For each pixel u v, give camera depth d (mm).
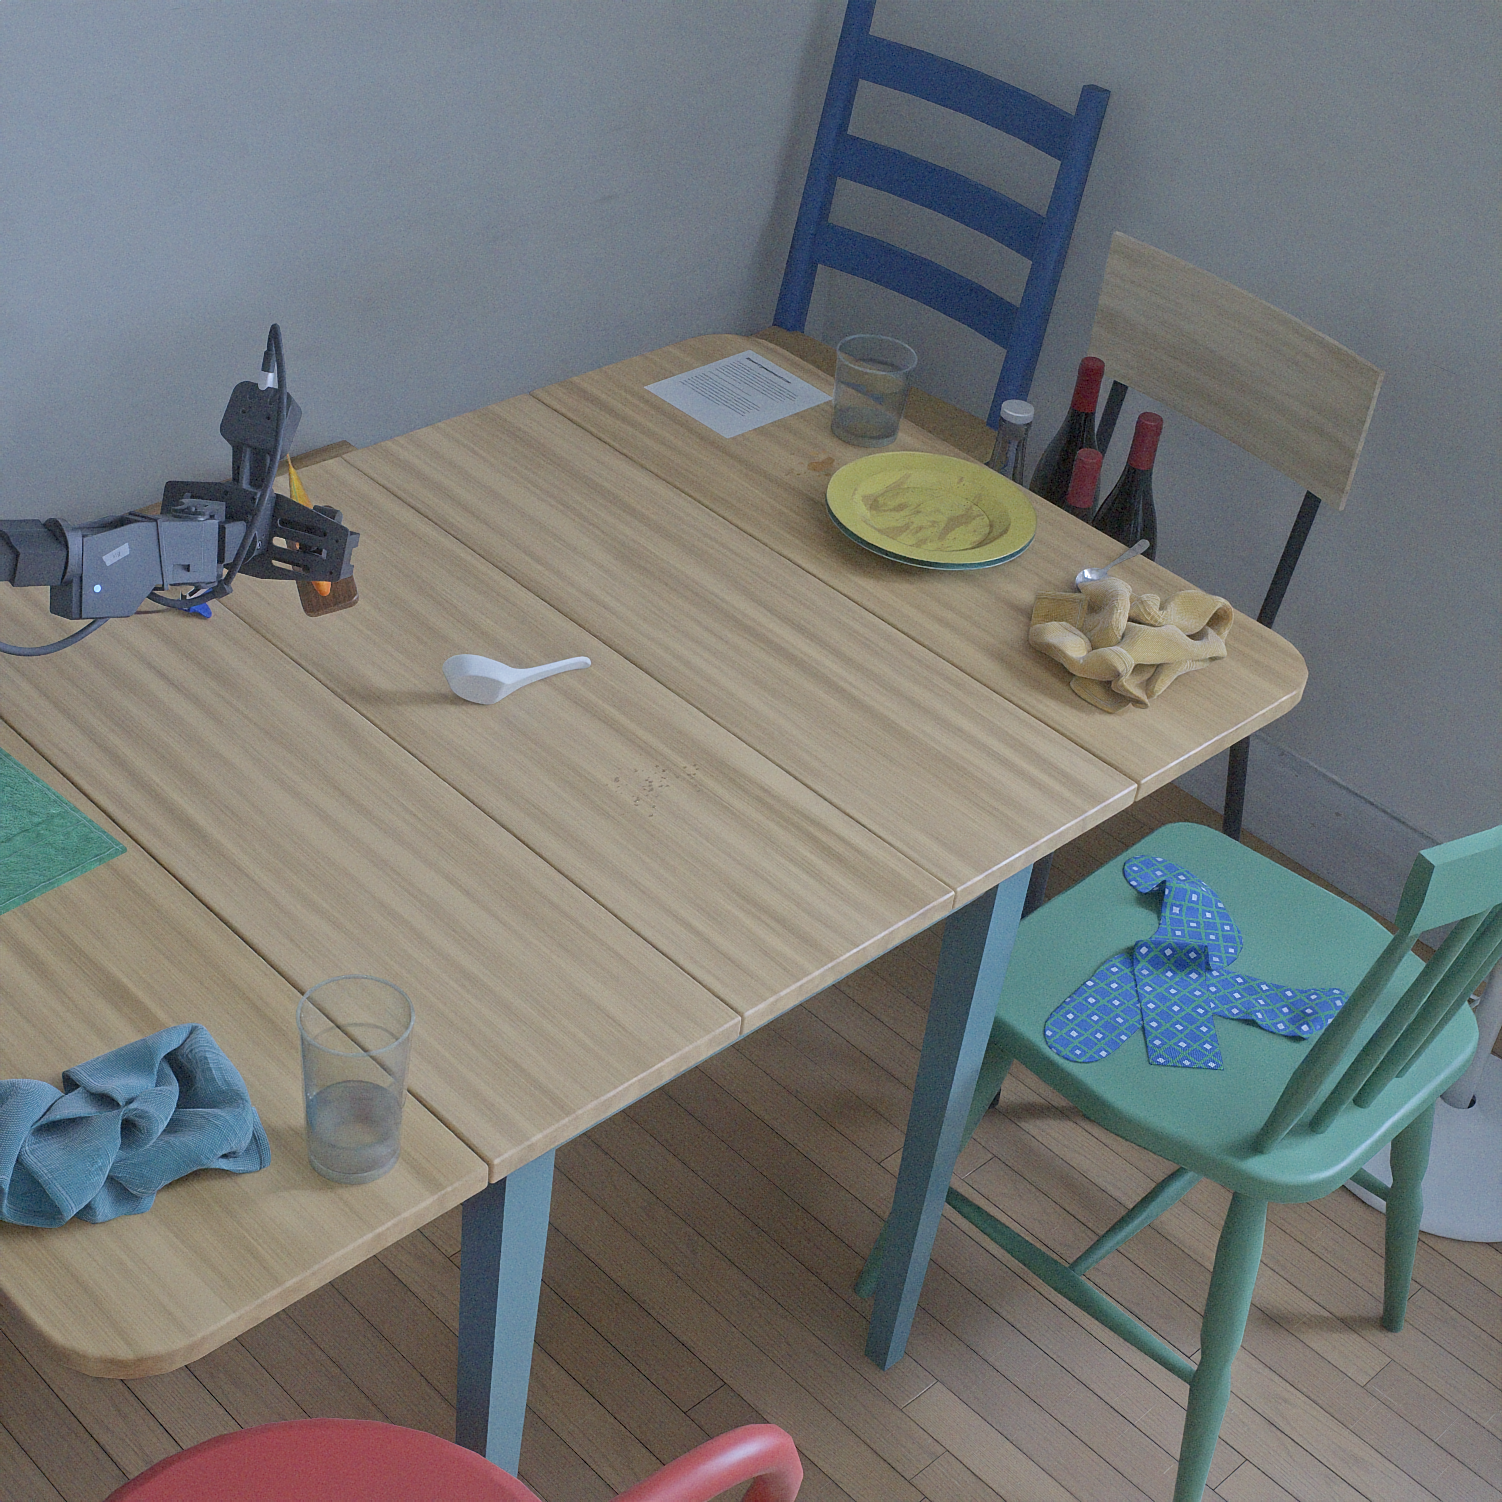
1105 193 3033
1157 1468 2371
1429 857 1782
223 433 1734
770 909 1825
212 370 2715
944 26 3123
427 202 2818
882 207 3317
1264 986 2271
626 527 2242
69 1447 2244
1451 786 2976
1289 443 2646
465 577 2143
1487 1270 2637
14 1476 2212
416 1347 2385
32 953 1693
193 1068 1585
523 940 1764
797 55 3150
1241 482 3042
